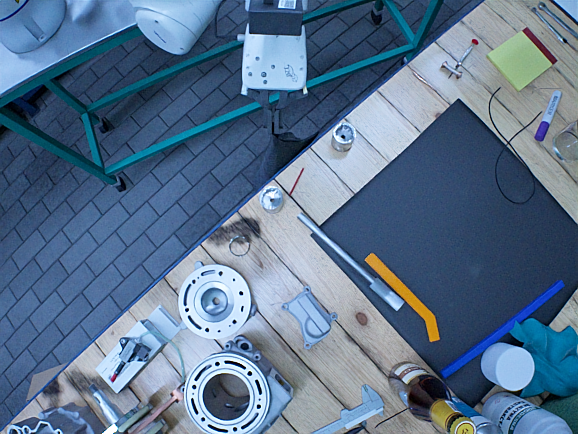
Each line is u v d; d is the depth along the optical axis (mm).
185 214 1584
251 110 1444
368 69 1687
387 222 669
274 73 542
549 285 642
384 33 1721
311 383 627
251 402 510
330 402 621
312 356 635
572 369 568
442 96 715
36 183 1625
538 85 717
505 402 564
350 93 1667
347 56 1701
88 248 1567
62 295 1533
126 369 602
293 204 682
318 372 630
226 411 545
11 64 786
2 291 1545
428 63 728
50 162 1642
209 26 1749
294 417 618
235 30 1738
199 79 1701
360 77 1680
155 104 1678
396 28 1725
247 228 676
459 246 658
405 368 582
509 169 682
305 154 698
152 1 463
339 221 671
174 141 1425
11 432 533
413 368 567
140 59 1723
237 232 675
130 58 1726
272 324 646
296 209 680
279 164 682
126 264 1552
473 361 623
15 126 907
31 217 1597
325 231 668
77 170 1631
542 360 610
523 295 640
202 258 668
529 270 648
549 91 715
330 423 615
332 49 1709
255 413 526
